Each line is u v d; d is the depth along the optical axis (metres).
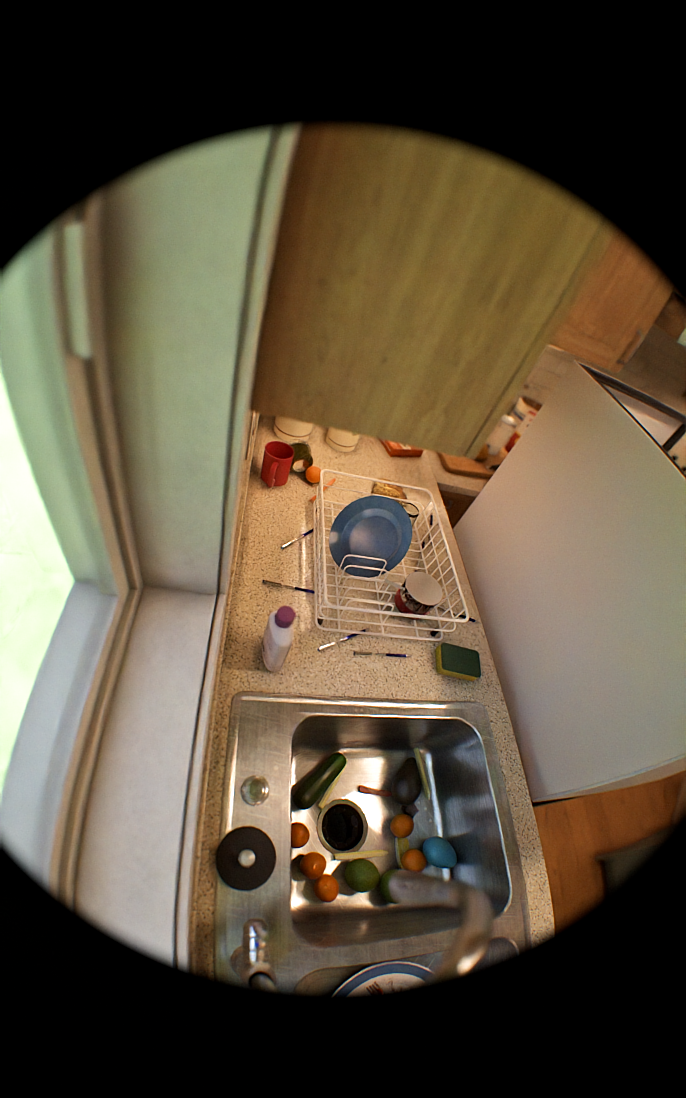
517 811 0.686
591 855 1.488
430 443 0.509
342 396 0.452
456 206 0.301
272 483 1.014
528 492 0.983
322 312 0.376
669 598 0.587
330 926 0.601
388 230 0.318
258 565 0.888
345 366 0.423
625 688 0.641
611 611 0.698
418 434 0.497
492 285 0.356
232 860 0.519
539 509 0.936
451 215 0.307
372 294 0.364
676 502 0.593
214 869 0.517
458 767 0.811
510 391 0.452
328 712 0.717
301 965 0.458
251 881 0.509
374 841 0.765
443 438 0.503
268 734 0.663
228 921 0.476
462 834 0.748
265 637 0.707
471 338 0.400
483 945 0.222
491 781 0.711
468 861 0.711
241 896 0.502
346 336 0.397
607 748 0.650
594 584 0.747
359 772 0.849
